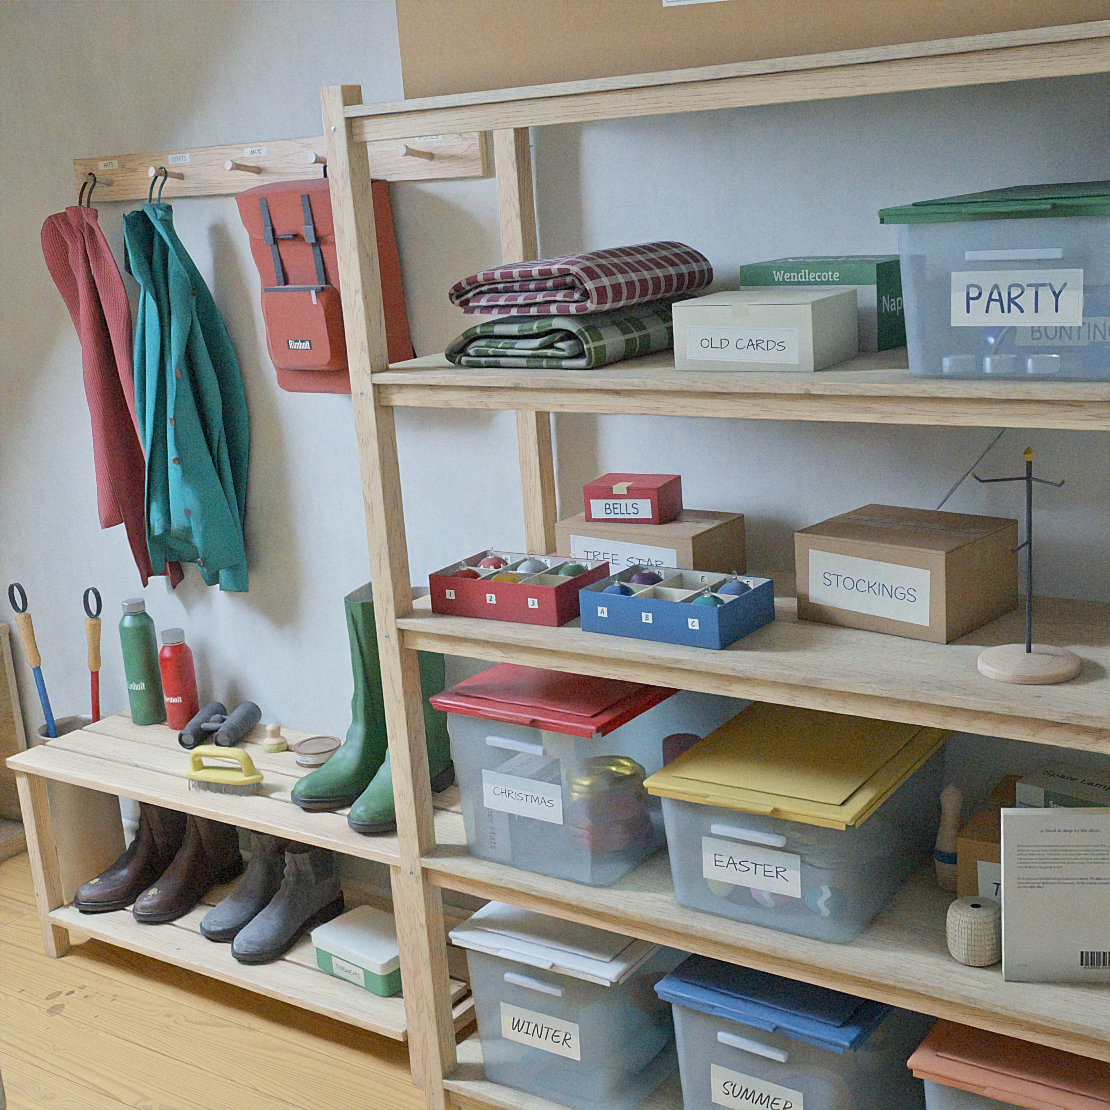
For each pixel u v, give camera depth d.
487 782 2.392
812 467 2.434
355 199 2.228
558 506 2.737
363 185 2.240
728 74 1.849
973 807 2.418
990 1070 2.026
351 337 2.290
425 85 2.214
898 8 1.812
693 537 2.343
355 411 2.321
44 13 3.181
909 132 2.219
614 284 2.135
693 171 2.428
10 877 3.708
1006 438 2.246
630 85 1.927
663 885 2.320
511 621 2.314
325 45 2.785
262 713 3.322
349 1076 2.780
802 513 2.464
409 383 2.248
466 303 2.250
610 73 2.043
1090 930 1.958
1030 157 2.132
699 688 2.100
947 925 2.046
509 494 2.793
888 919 2.170
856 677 1.966
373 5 2.703
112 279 3.111
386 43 2.707
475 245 2.703
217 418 3.056
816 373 1.953
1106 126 2.067
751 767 2.207
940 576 2.046
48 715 3.493
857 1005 2.192
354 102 2.211
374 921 2.952
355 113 2.185
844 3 1.847
